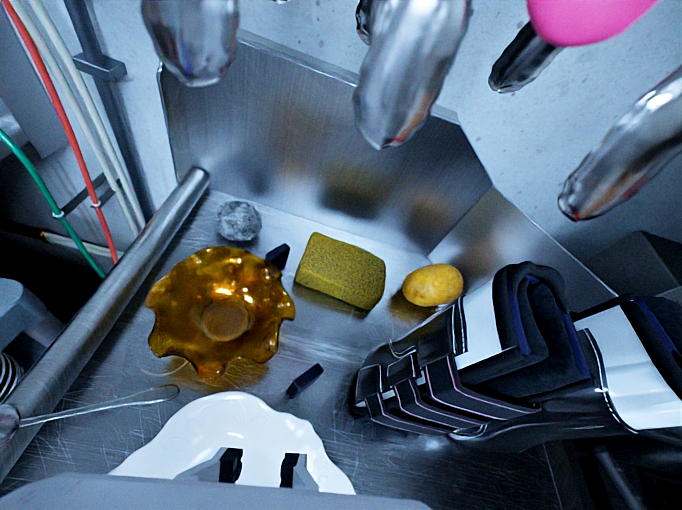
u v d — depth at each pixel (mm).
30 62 448
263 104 396
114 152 509
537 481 394
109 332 355
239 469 190
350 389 395
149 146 531
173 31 121
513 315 191
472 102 393
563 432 275
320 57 380
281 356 395
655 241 445
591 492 594
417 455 371
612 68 346
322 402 376
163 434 284
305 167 465
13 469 273
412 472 358
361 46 364
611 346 239
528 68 236
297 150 443
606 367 238
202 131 443
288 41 371
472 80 374
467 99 391
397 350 309
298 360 398
